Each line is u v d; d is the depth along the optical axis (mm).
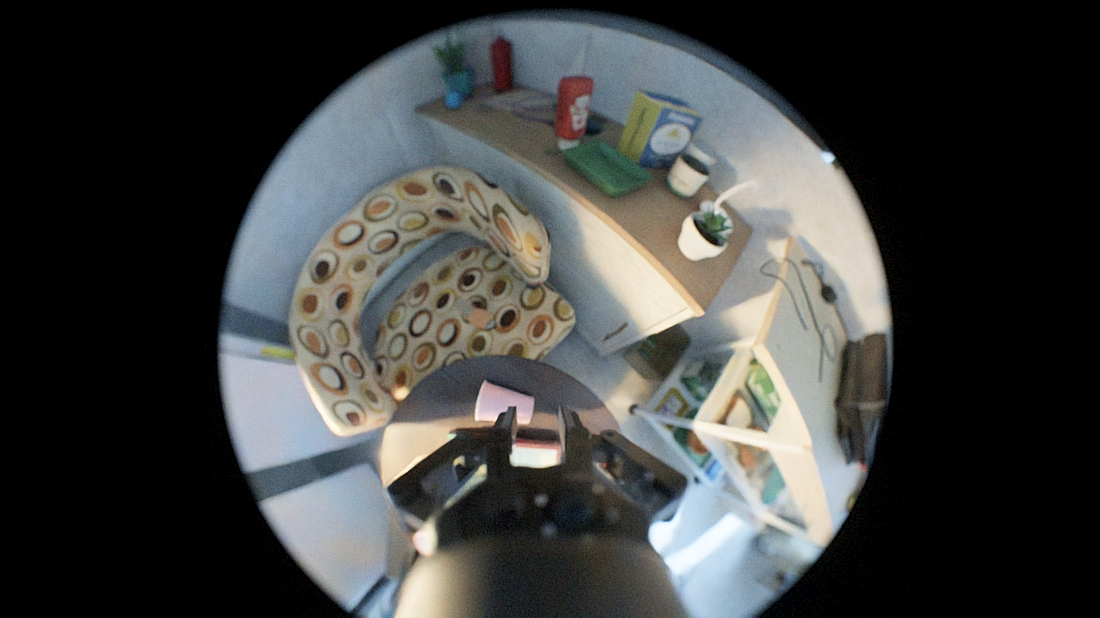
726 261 345
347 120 281
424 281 634
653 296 423
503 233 427
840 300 260
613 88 340
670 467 80
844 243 189
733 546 872
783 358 204
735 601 726
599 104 411
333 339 381
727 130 255
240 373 195
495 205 385
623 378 1054
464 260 657
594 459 112
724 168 336
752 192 323
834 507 160
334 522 413
